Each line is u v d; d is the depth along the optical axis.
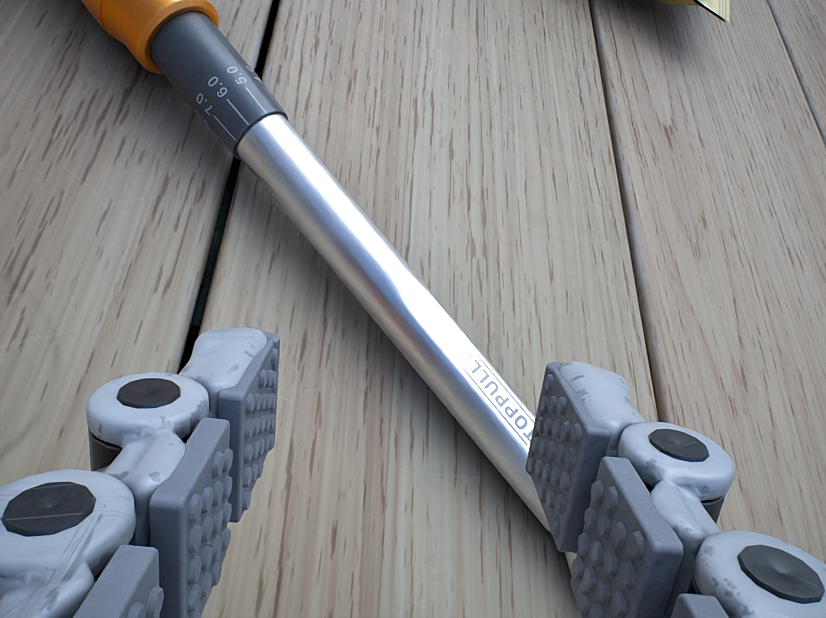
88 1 0.169
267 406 0.106
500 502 0.162
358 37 0.228
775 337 0.239
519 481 0.155
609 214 0.236
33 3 0.180
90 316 0.145
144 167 0.169
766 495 0.199
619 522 0.077
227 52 0.167
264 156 0.163
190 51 0.164
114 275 0.151
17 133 0.159
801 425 0.221
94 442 0.081
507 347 0.187
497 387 0.158
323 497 0.146
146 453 0.074
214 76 0.163
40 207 0.152
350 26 0.229
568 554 0.155
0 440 0.126
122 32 0.168
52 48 0.175
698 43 0.331
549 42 0.276
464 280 0.193
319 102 0.205
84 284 0.148
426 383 0.163
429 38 0.244
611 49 0.294
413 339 0.157
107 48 0.182
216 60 0.164
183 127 0.180
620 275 0.222
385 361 0.169
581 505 0.096
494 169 0.223
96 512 0.062
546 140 0.242
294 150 0.163
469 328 0.185
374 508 0.149
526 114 0.245
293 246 0.175
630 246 0.237
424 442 0.162
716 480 0.082
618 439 0.094
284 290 0.167
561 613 0.155
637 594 0.072
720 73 0.325
